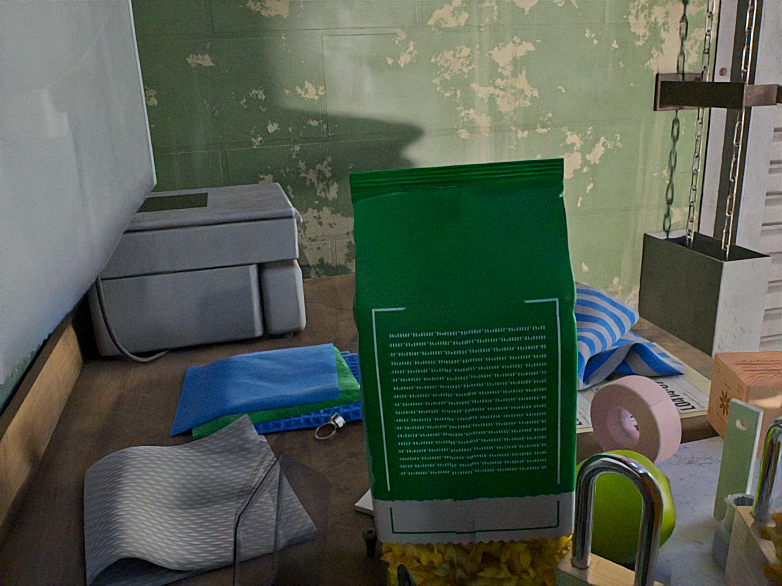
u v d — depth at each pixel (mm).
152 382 701
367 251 332
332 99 1287
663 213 1550
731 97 1238
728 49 1458
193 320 758
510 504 353
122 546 409
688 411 595
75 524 477
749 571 357
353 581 414
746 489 417
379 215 336
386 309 328
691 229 1584
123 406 651
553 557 372
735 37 1449
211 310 759
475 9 1303
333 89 1282
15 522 481
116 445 581
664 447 479
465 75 1337
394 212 334
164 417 627
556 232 326
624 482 392
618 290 1583
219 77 1224
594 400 526
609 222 1521
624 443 509
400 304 327
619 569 334
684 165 1526
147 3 1158
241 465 530
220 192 864
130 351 750
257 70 1237
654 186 1523
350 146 1322
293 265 777
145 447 535
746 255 1397
